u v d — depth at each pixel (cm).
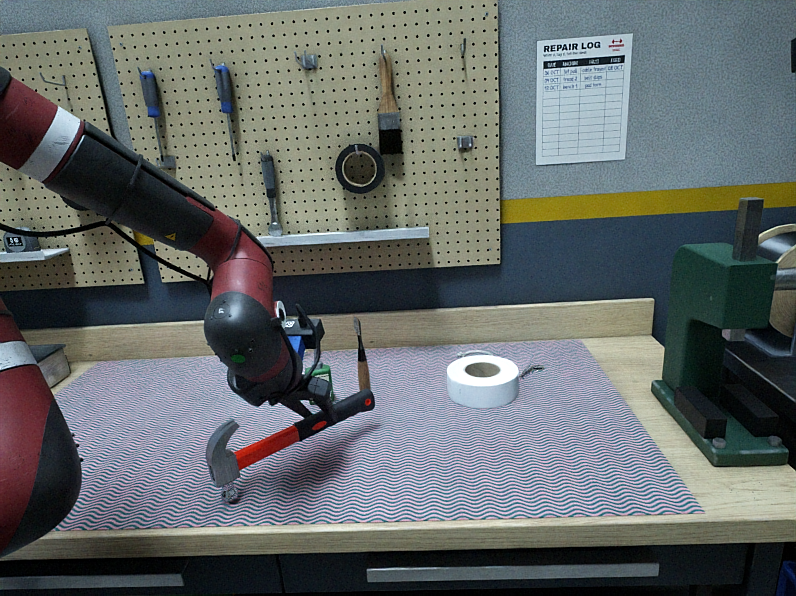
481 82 125.9
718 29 122.5
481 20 121.8
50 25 127.9
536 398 116.0
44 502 57.2
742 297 87.9
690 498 83.4
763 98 126.7
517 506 84.3
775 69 124.7
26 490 55.8
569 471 91.7
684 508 81.4
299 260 141.3
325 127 130.5
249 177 135.0
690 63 125.0
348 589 93.0
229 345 70.4
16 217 140.7
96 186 64.0
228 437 86.5
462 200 134.7
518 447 99.3
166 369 144.0
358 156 132.3
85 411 124.3
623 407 110.1
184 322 149.3
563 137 131.1
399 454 99.7
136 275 144.5
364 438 105.7
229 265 76.4
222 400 124.9
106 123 132.3
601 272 141.5
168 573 89.9
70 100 130.9
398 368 134.9
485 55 124.0
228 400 124.7
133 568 91.4
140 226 69.9
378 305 146.9
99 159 63.3
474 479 91.4
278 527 83.7
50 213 140.0
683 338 103.2
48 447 59.0
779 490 84.0
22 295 150.2
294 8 124.7
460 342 147.1
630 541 80.8
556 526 80.5
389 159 132.2
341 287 145.7
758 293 87.5
